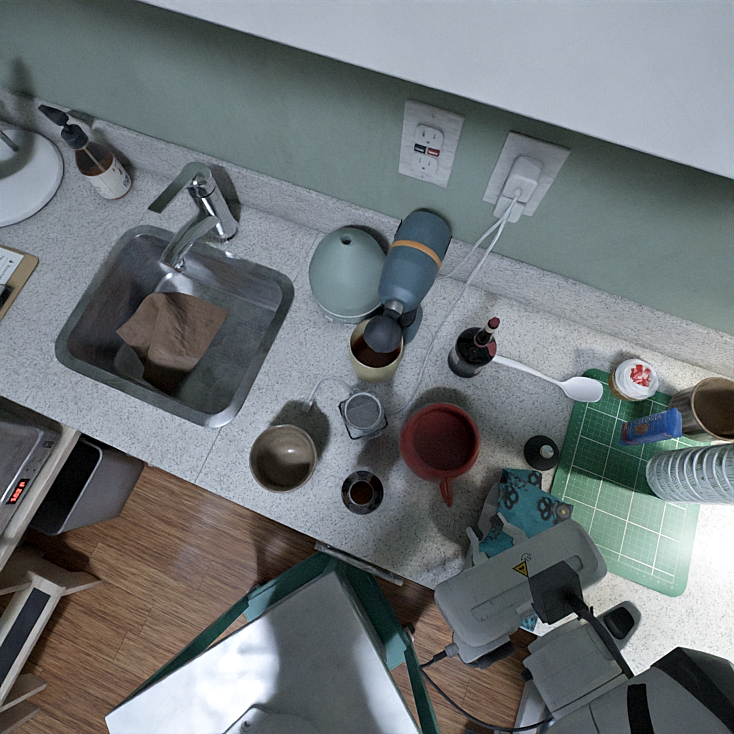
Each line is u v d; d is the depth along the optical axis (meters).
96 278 0.758
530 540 0.508
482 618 0.462
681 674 0.308
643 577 0.610
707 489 0.542
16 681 1.281
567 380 0.691
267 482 0.587
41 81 0.710
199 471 0.662
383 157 0.567
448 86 0.073
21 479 0.919
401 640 1.168
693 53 0.056
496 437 0.673
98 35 0.563
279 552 1.438
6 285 0.754
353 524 0.638
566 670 0.402
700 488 0.549
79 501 1.206
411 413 0.640
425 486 0.653
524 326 0.727
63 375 0.708
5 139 0.796
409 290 0.496
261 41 0.474
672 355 0.701
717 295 0.558
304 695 0.596
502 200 0.500
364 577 1.215
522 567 0.488
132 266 0.811
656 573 0.611
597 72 0.062
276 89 0.530
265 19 0.075
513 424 0.679
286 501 0.648
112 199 0.804
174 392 0.833
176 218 0.796
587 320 0.706
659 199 0.462
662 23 0.054
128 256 0.793
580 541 0.498
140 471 1.500
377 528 0.636
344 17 0.069
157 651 1.354
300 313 0.737
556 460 0.655
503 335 0.723
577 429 0.673
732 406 0.626
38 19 0.579
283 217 0.786
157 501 1.489
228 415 0.685
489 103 0.073
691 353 0.675
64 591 1.253
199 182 0.634
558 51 0.062
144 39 0.538
